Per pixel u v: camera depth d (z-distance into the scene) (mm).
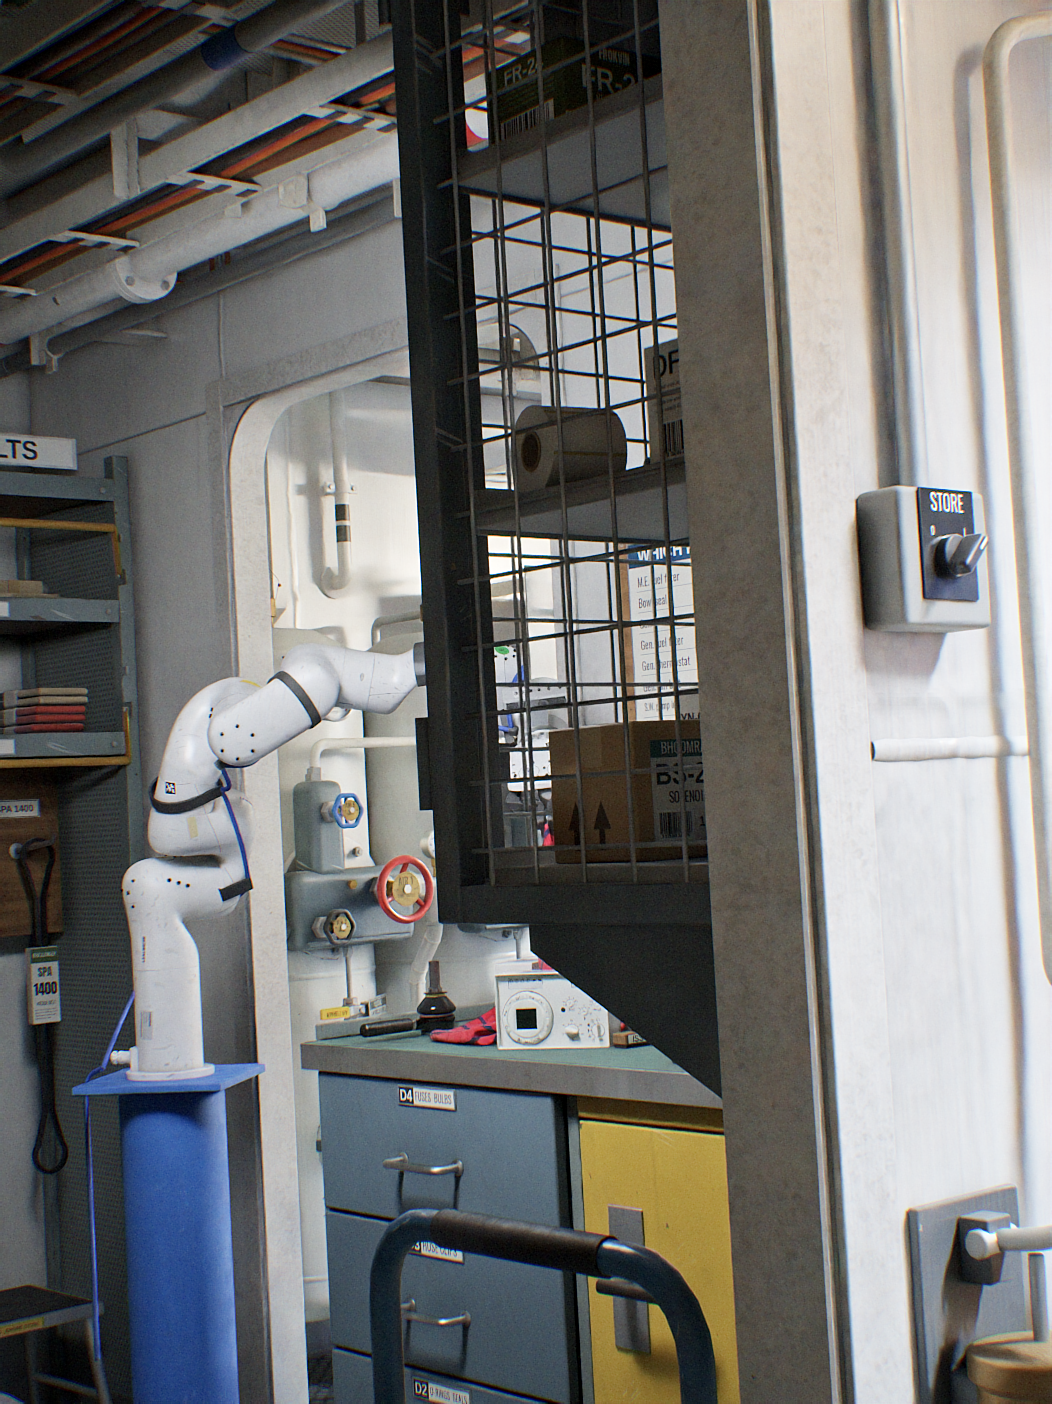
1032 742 1362
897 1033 1288
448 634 1581
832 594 1267
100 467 4343
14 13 2754
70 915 4379
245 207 3076
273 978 3963
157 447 4175
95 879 4301
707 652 1302
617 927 1458
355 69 2498
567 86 1544
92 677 4305
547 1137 2490
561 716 2961
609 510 1529
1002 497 1397
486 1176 2575
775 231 1268
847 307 1308
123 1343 4230
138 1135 3012
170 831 3019
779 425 1261
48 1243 4428
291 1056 3976
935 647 1339
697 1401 1396
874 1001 1264
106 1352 4280
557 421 1499
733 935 1287
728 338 1286
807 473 1260
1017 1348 1257
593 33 1758
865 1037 1256
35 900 4229
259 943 3949
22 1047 4446
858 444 1305
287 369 3823
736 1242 1286
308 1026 4361
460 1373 2615
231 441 3979
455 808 1573
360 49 2490
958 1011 1327
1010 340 1374
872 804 1276
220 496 3992
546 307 1689
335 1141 2809
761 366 1266
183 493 4105
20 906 4310
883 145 1322
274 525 4901
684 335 1315
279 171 2863
